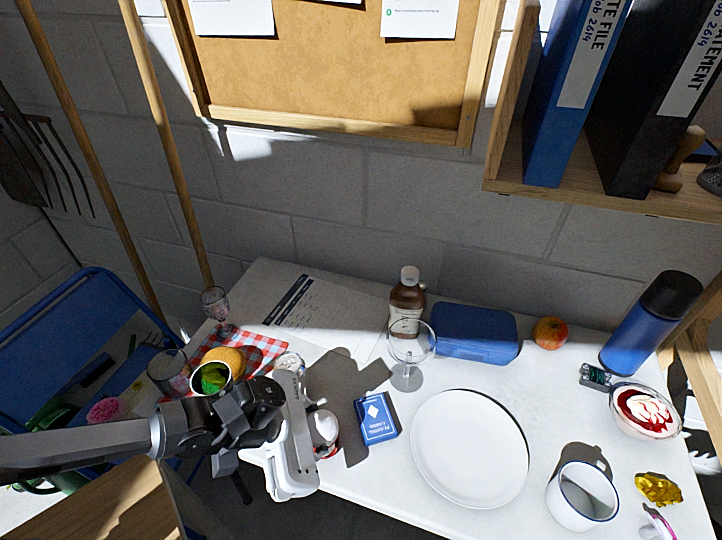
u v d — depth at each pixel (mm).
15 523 1267
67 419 1362
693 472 673
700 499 640
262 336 918
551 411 763
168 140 830
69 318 985
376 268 1063
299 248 1114
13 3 890
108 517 651
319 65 734
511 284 944
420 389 805
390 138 773
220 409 485
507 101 448
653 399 688
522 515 627
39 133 1055
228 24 736
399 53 674
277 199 1016
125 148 1081
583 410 763
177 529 636
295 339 912
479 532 610
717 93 578
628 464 684
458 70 661
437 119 727
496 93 677
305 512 1276
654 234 748
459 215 866
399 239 968
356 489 661
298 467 562
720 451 658
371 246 1015
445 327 844
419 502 644
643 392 736
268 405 499
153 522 645
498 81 664
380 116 760
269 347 892
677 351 867
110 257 1514
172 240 1298
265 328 940
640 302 725
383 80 713
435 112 720
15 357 880
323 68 735
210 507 1293
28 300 1469
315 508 1285
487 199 817
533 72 638
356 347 889
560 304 935
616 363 801
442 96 697
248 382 510
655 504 636
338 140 842
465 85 672
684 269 774
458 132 721
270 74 778
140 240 1363
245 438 521
